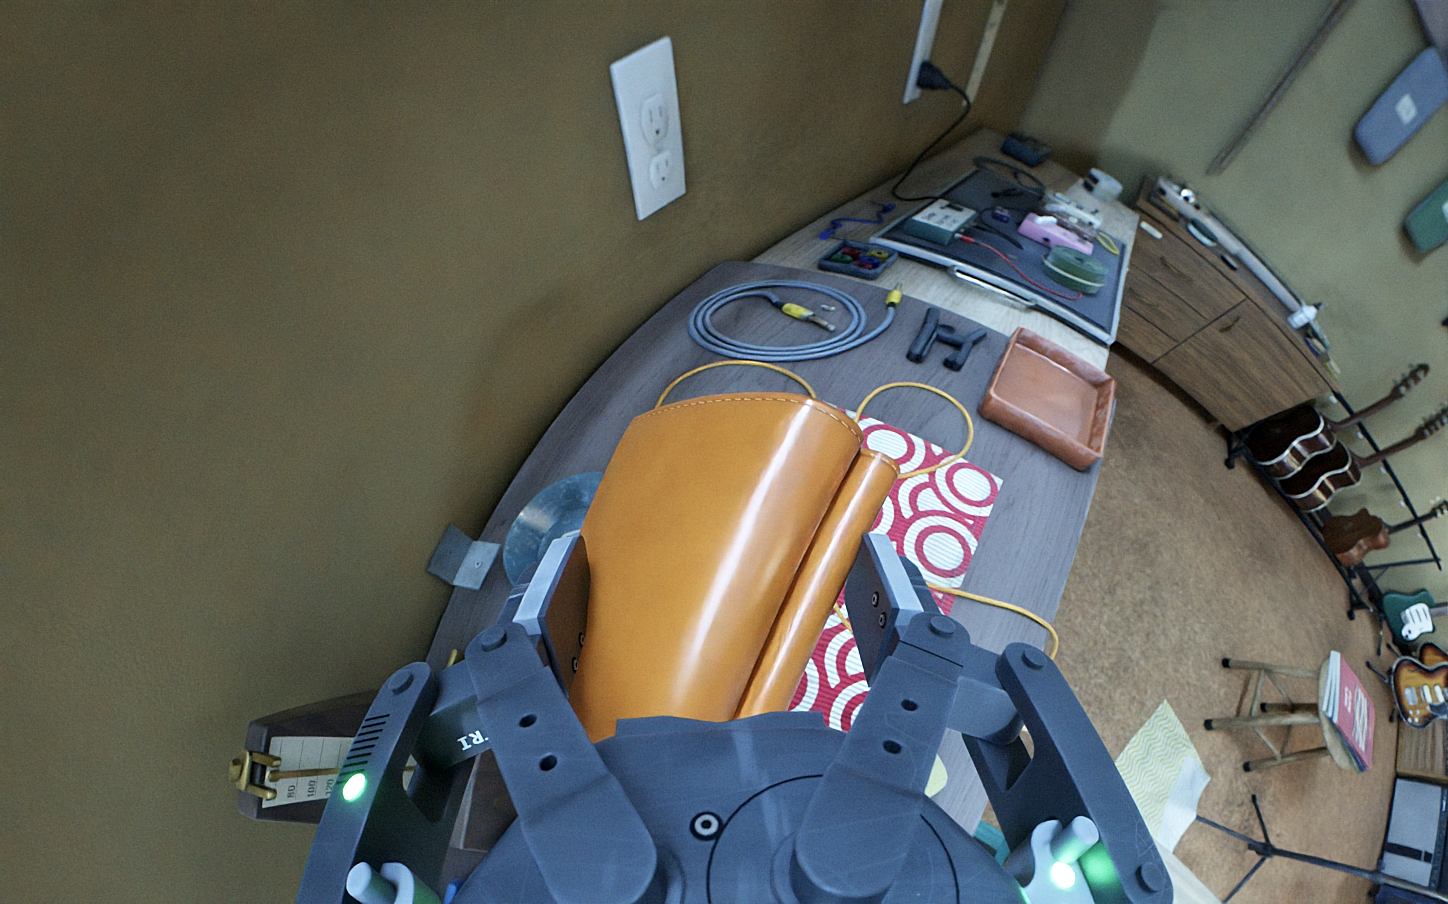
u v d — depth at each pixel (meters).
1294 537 1.184
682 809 0.061
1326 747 0.903
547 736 0.055
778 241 0.205
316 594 0.132
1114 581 1.142
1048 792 0.082
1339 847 1.560
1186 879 0.542
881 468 0.090
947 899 0.063
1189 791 1.328
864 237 0.210
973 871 0.065
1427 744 1.308
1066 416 0.297
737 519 0.083
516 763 0.053
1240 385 0.628
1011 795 0.093
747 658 0.100
